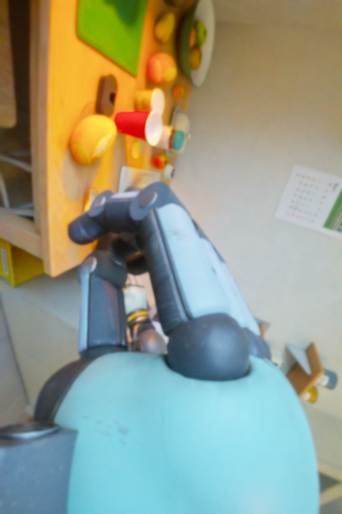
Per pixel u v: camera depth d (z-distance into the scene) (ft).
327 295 3.062
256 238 3.191
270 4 1.927
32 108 1.264
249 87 2.539
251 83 2.514
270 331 3.637
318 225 2.785
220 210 3.252
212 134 2.911
